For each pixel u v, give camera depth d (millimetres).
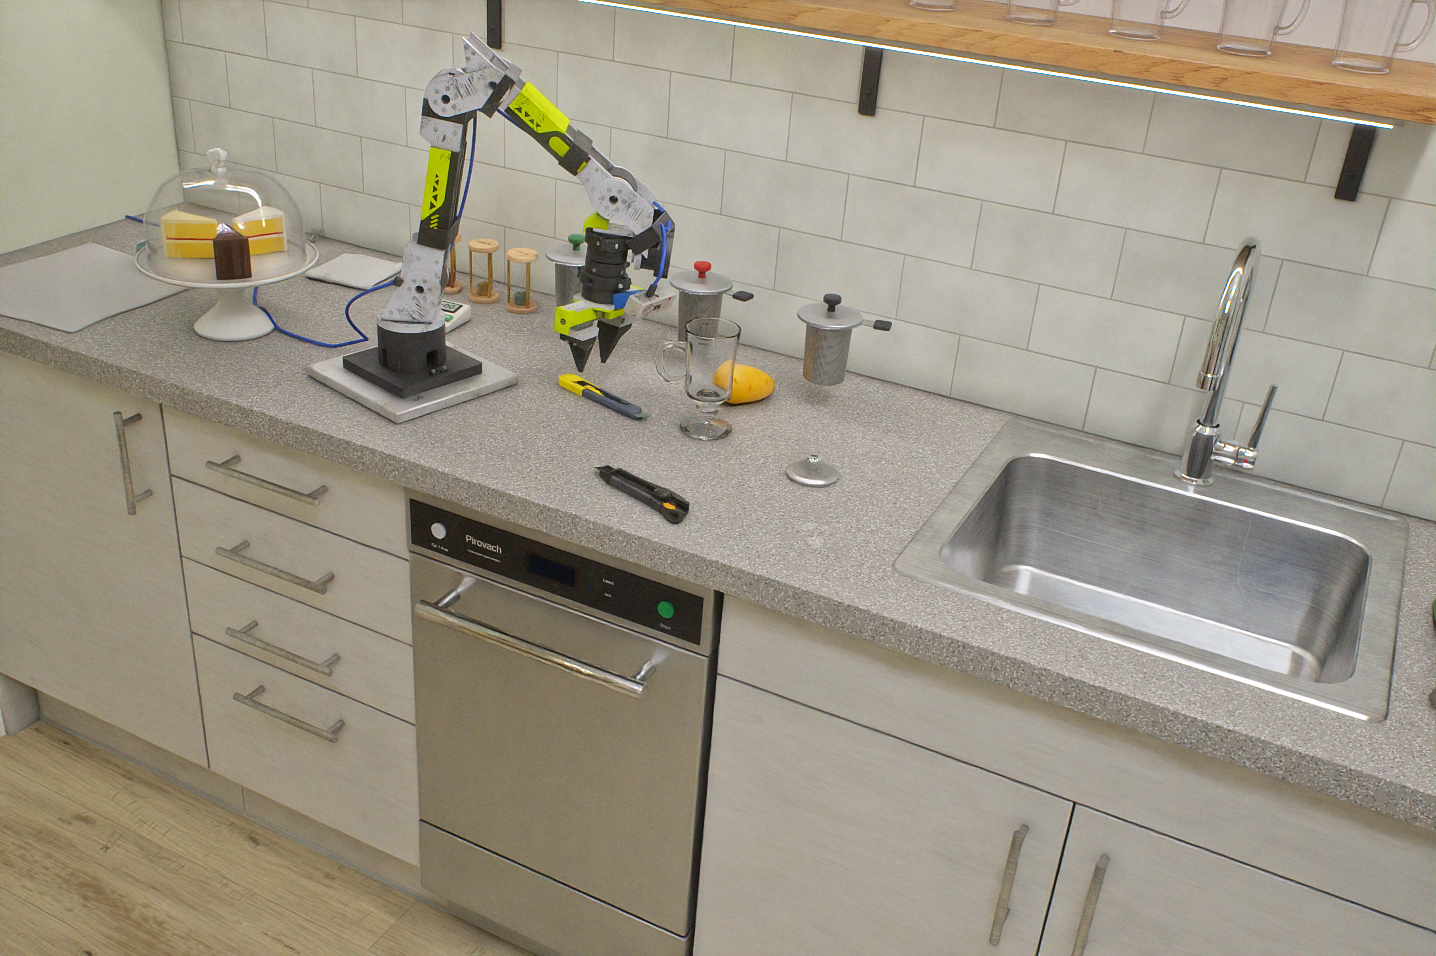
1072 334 1899
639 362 2063
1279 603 1787
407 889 2274
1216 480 1833
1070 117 1786
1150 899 1517
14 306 2082
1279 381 1794
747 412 1929
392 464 1747
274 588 2022
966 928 1658
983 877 1615
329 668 1977
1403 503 1782
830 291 2047
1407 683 1437
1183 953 1525
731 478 1747
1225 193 1734
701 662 1669
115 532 2152
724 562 1561
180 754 2316
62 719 2578
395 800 2087
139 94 2456
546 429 1836
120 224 2464
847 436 1882
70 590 2276
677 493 1701
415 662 1918
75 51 2315
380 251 2427
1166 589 1851
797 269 2058
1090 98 1765
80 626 2305
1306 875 1416
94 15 2329
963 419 1959
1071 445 1900
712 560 1566
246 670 2134
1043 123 1805
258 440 1909
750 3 1684
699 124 2039
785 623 1603
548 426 1845
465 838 2022
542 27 2098
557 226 2230
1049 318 1906
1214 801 1432
